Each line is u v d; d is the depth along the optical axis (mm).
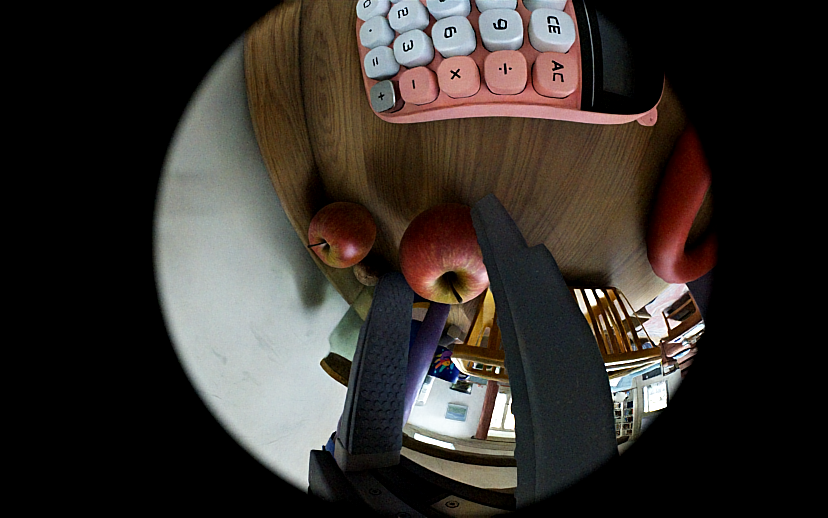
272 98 55
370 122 86
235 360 64
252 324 98
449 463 1178
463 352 82
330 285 237
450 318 245
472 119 69
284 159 92
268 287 123
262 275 115
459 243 64
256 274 107
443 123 76
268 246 120
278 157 86
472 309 198
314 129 100
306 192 127
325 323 233
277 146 81
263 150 71
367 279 177
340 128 95
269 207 112
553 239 95
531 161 72
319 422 190
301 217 130
